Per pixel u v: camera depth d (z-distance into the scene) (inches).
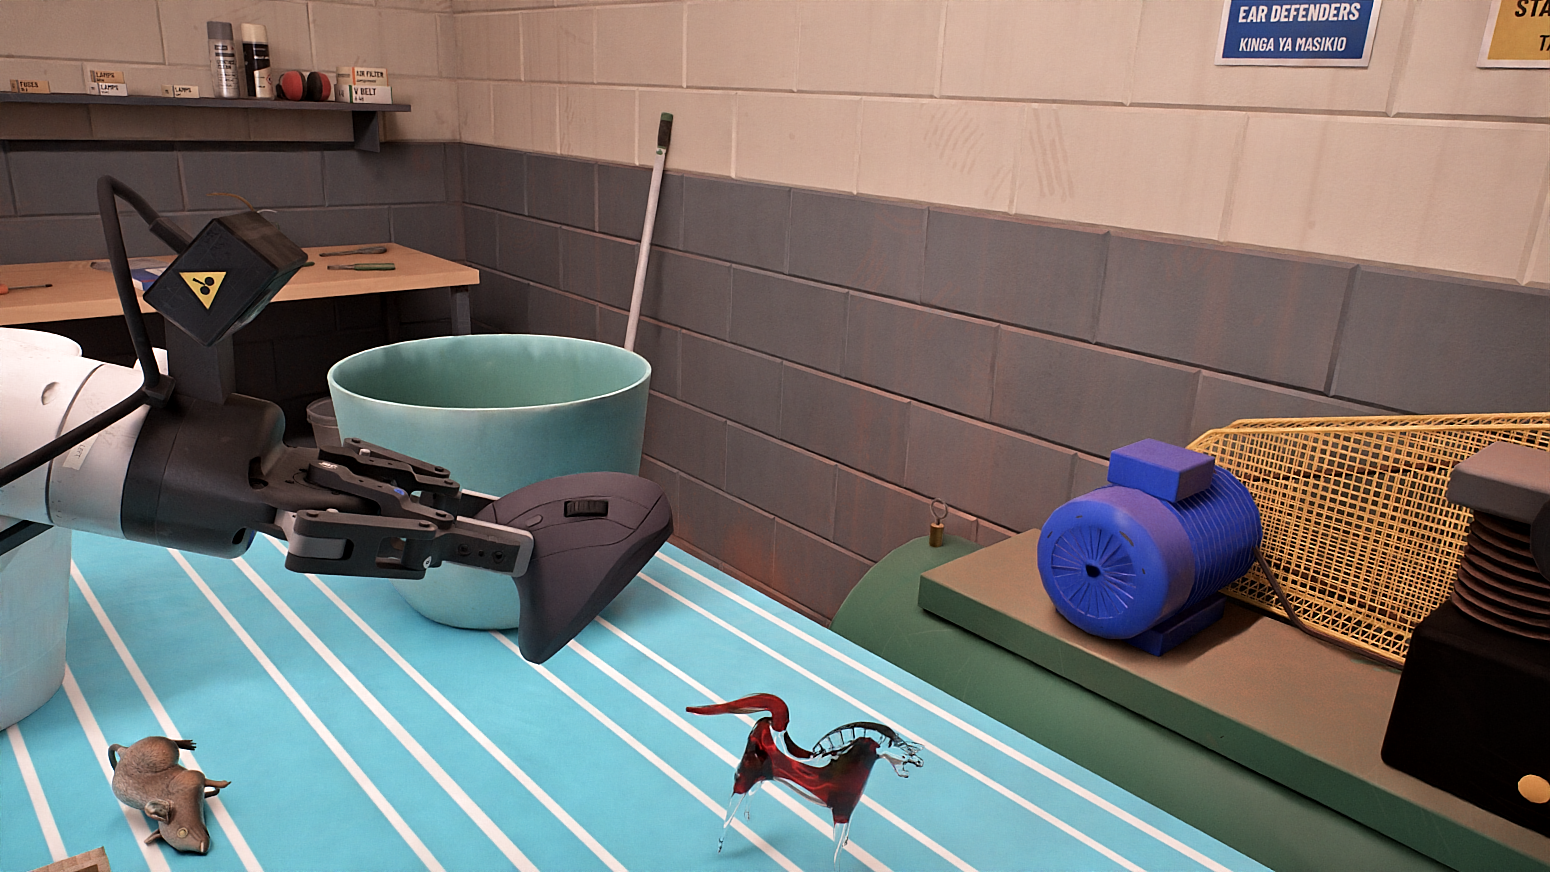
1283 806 47.16
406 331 139.33
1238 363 64.37
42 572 31.82
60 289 97.49
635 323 105.44
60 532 32.37
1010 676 57.43
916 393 84.69
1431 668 43.02
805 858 28.21
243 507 17.69
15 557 30.55
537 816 29.36
